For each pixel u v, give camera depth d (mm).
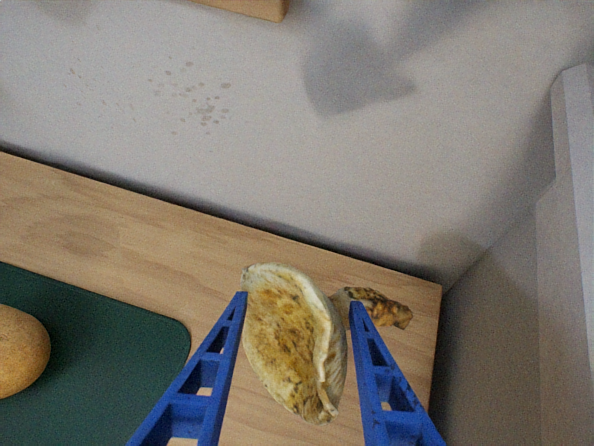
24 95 415
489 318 348
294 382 163
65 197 451
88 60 350
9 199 444
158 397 349
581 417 144
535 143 288
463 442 327
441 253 424
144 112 382
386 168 350
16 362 307
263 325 165
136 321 382
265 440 342
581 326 158
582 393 147
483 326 355
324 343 127
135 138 418
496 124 285
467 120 290
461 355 383
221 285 412
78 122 425
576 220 182
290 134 351
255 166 399
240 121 356
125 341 372
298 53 286
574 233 181
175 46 312
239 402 356
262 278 145
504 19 230
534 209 325
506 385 289
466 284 425
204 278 414
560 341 215
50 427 331
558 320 222
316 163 370
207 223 448
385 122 312
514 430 263
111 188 463
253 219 477
